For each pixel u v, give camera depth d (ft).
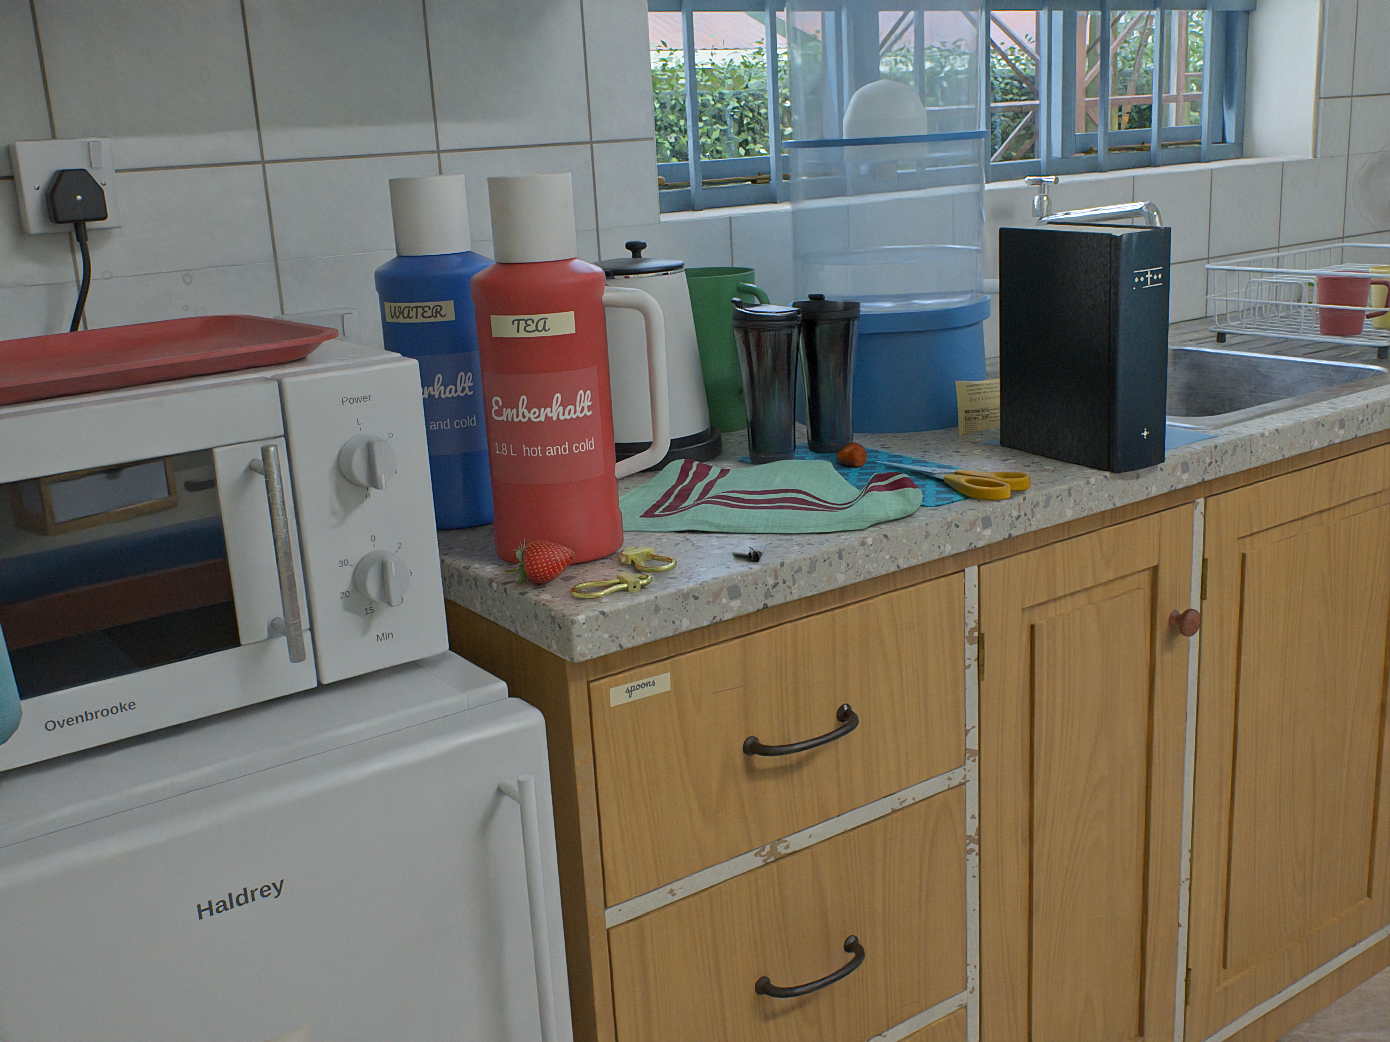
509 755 3.608
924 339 5.537
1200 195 7.878
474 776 3.560
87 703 3.386
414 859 3.505
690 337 5.245
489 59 5.342
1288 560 5.725
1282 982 6.303
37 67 4.482
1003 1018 5.194
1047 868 5.191
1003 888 5.056
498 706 3.681
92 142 4.487
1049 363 4.967
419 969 3.572
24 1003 3.024
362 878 3.432
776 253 6.277
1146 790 5.485
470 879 3.609
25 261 4.564
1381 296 6.900
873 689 4.499
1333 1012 6.740
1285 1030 6.594
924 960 4.881
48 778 3.371
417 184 4.340
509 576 4.049
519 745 3.620
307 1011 3.413
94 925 3.080
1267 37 8.529
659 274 5.114
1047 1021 5.363
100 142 4.501
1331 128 8.461
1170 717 5.446
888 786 4.620
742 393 5.738
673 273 5.157
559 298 3.911
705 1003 4.333
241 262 4.955
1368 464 5.926
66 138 4.470
